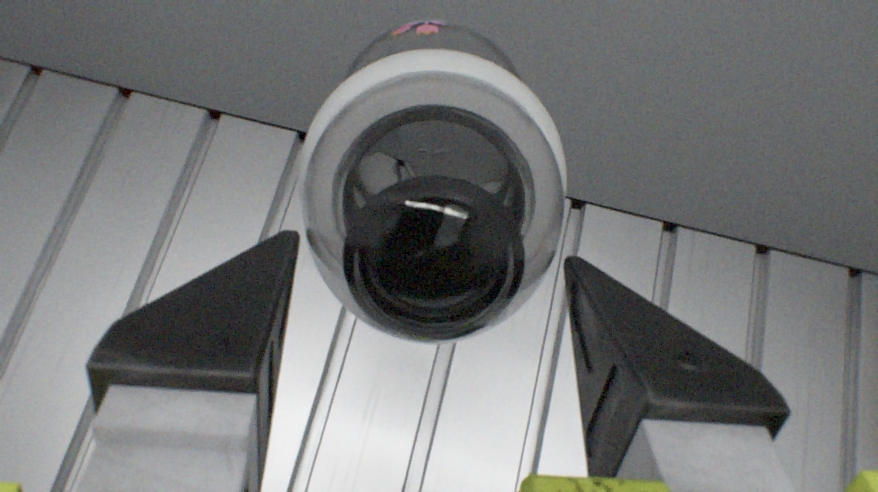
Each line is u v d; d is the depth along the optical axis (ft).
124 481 0.341
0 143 1.521
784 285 1.495
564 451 1.350
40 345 1.354
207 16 1.221
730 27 0.952
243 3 1.162
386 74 0.557
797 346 1.451
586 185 1.462
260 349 0.390
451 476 1.322
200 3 1.191
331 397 1.395
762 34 0.950
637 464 0.403
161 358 0.371
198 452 0.359
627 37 1.019
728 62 1.017
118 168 1.486
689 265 1.496
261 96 1.440
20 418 1.307
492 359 1.401
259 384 0.379
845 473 1.404
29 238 1.423
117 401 0.361
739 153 1.223
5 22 1.408
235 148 1.519
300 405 1.347
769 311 1.473
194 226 1.454
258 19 1.194
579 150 1.340
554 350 1.456
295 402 1.349
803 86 1.026
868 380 1.436
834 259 1.504
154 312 0.411
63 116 1.519
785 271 1.506
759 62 1.001
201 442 0.358
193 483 0.345
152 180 1.482
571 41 1.056
